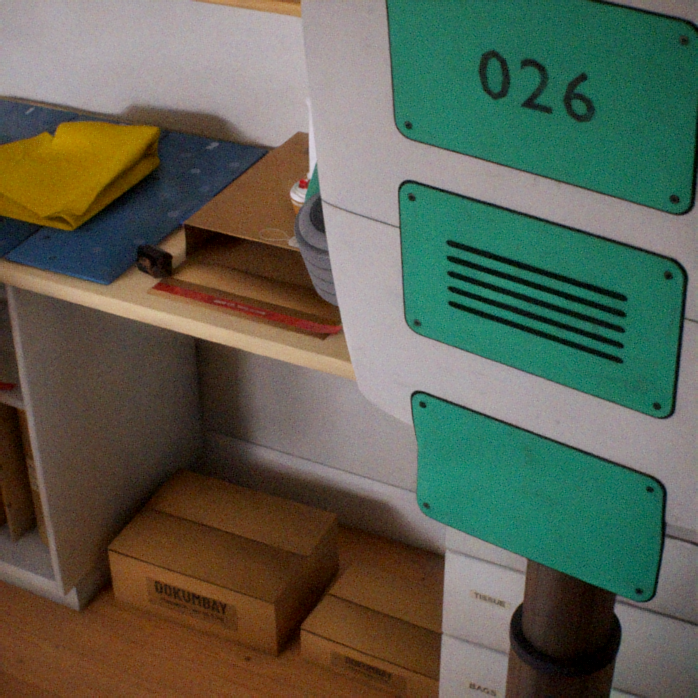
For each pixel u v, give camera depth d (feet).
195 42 8.907
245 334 7.247
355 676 9.069
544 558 4.404
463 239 3.852
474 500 4.459
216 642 9.409
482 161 3.673
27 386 8.400
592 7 3.199
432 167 3.783
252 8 7.404
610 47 3.237
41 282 7.736
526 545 4.422
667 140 3.297
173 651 9.336
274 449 10.426
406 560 10.085
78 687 9.052
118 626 9.531
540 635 4.898
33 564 9.447
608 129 3.378
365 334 4.320
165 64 9.103
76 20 9.246
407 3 3.501
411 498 10.016
